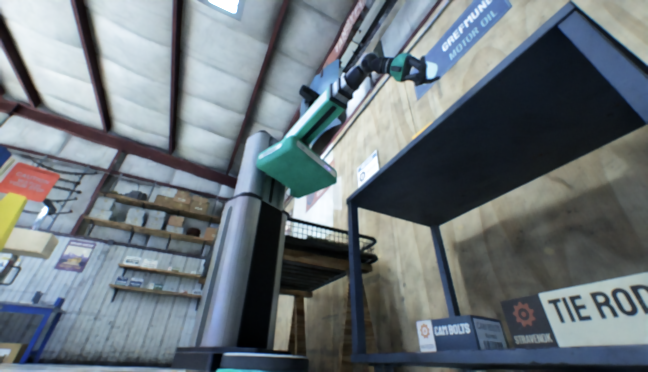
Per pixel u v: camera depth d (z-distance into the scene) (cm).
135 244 608.8
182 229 626.4
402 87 219.8
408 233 168.4
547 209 103.1
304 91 175.0
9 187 190.8
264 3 416.5
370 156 235.0
